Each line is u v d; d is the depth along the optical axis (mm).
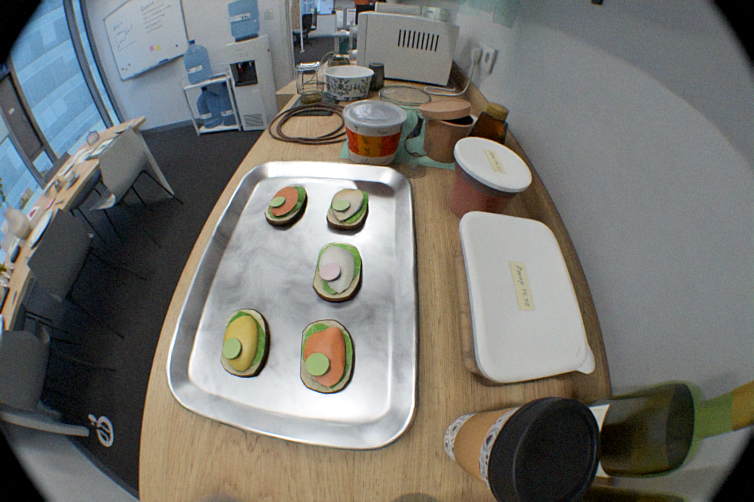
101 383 711
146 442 152
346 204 354
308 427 204
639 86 143
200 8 1182
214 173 1768
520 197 447
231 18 1191
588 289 264
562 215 340
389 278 319
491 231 283
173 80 1776
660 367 123
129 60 1331
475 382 251
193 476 147
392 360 259
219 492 145
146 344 945
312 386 226
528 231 290
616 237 223
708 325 75
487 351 199
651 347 144
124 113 1914
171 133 2236
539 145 397
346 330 266
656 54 96
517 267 255
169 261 1266
